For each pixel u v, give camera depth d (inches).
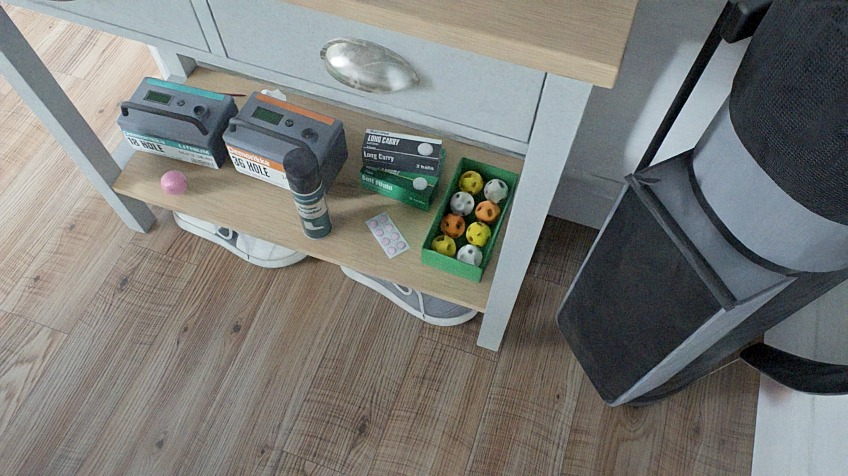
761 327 29.72
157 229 50.10
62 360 45.00
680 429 43.15
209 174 44.62
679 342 27.64
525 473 41.68
